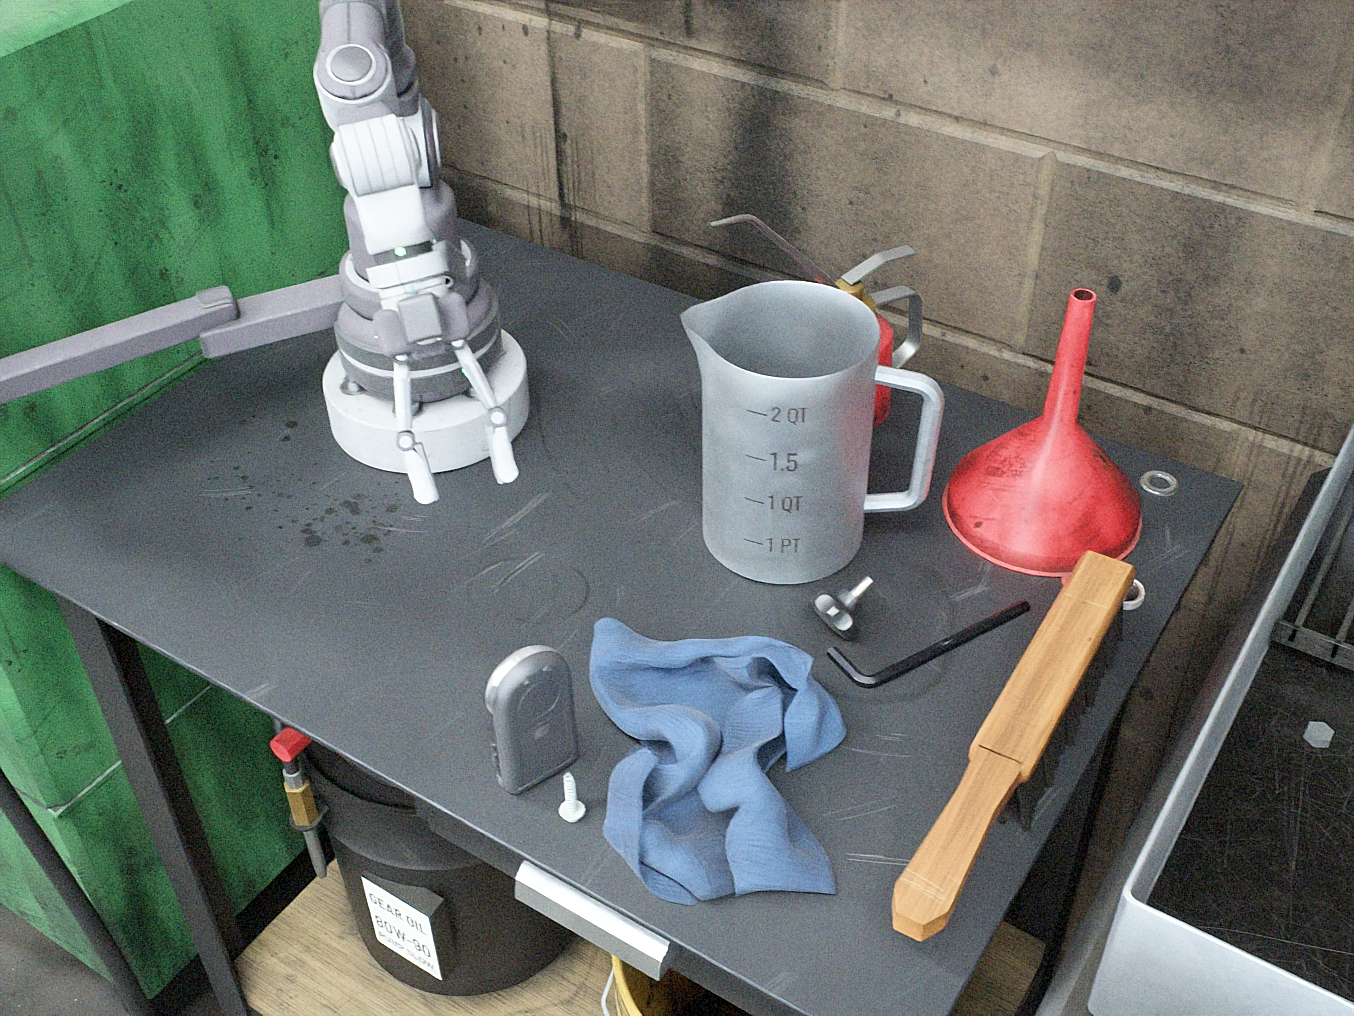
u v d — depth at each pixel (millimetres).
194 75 1259
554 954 1597
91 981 1842
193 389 1300
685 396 1280
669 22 1340
